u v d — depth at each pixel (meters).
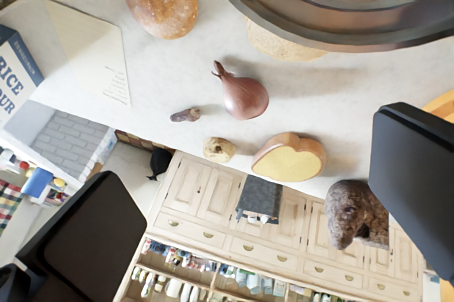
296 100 0.206
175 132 0.341
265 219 1.780
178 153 2.234
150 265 2.048
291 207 2.185
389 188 0.057
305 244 2.039
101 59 0.232
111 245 0.067
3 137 0.903
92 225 0.061
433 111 0.153
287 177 0.319
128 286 1.900
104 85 0.277
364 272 2.002
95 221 0.063
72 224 0.055
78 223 0.057
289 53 0.141
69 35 0.210
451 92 0.140
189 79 0.225
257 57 0.177
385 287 1.966
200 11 0.155
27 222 1.956
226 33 0.165
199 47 0.185
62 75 0.286
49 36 0.220
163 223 1.933
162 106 0.285
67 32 0.207
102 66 0.243
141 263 2.032
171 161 2.180
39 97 0.373
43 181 1.304
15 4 0.061
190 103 0.262
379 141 0.057
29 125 1.657
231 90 0.184
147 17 0.151
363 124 0.205
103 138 1.857
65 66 0.264
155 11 0.144
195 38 0.178
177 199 2.042
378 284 1.970
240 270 1.908
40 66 0.280
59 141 1.783
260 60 0.179
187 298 1.911
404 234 2.233
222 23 0.159
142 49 0.204
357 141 0.230
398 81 0.153
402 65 0.141
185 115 0.265
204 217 2.010
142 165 2.472
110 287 0.062
